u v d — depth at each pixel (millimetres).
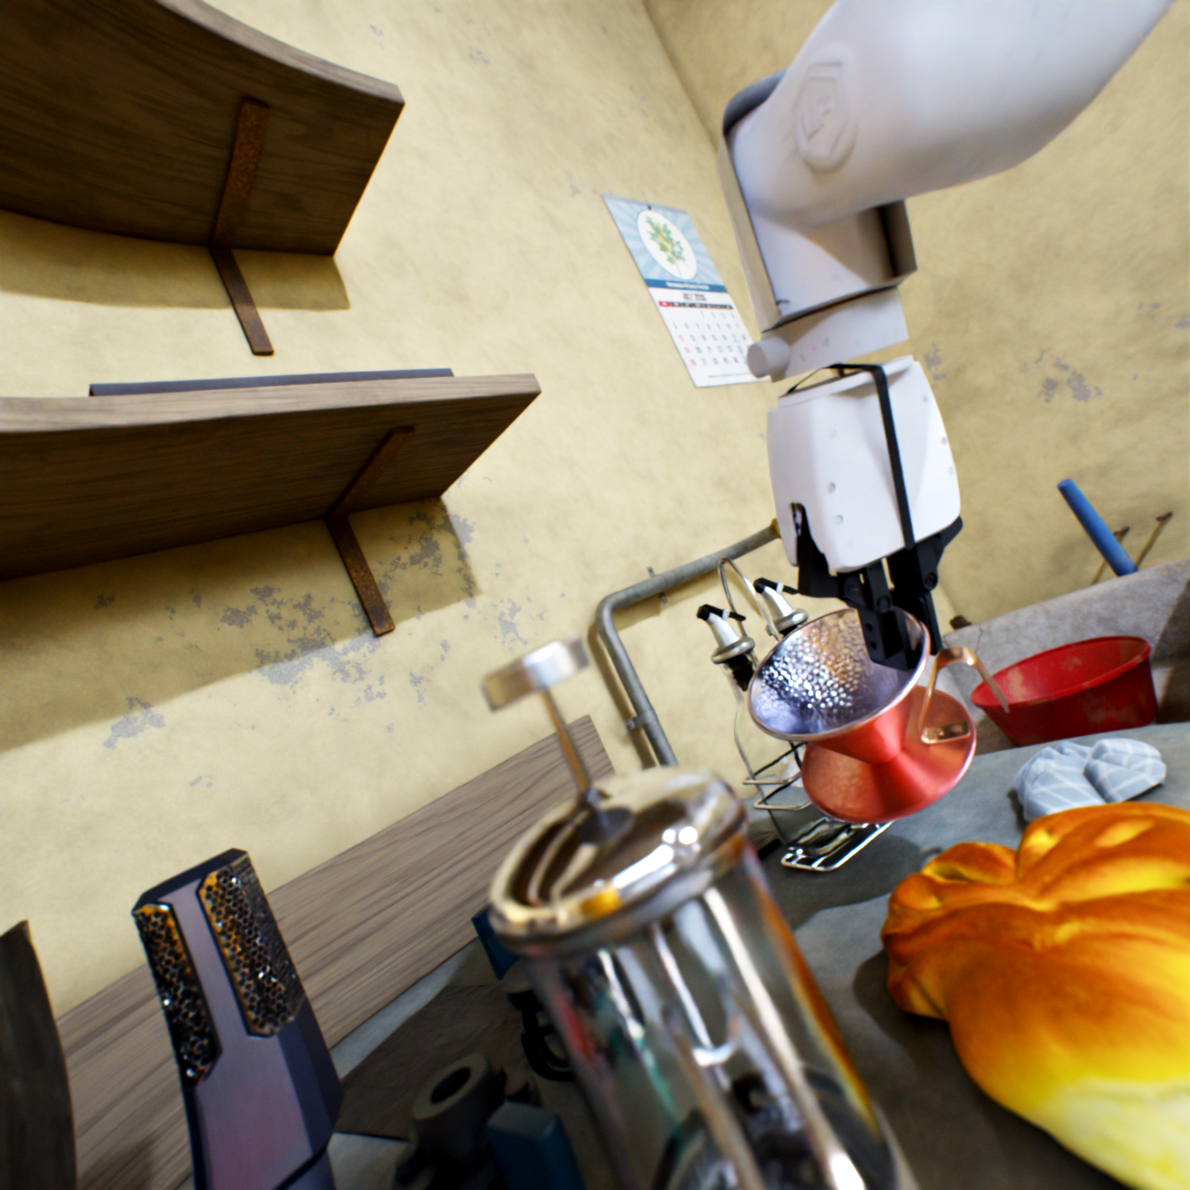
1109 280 1387
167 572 665
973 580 1697
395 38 1178
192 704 638
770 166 323
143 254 765
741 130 342
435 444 723
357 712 730
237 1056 365
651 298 1387
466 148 1192
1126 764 405
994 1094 244
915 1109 265
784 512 400
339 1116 466
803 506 395
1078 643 1179
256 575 717
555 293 1199
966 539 1685
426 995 603
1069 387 1466
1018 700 1207
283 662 702
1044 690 1204
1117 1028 226
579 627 961
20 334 666
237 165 727
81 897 547
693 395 1356
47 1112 361
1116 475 1449
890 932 314
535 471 1017
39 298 688
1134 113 1341
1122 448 1432
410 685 777
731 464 1352
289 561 743
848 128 269
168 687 631
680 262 1508
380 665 764
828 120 274
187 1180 518
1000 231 1481
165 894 371
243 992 370
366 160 800
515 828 761
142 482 532
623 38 1754
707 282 1552
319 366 853
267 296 843
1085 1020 229
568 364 1152
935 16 250
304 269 891
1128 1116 222
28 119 646
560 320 1181
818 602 1367
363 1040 569
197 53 633
